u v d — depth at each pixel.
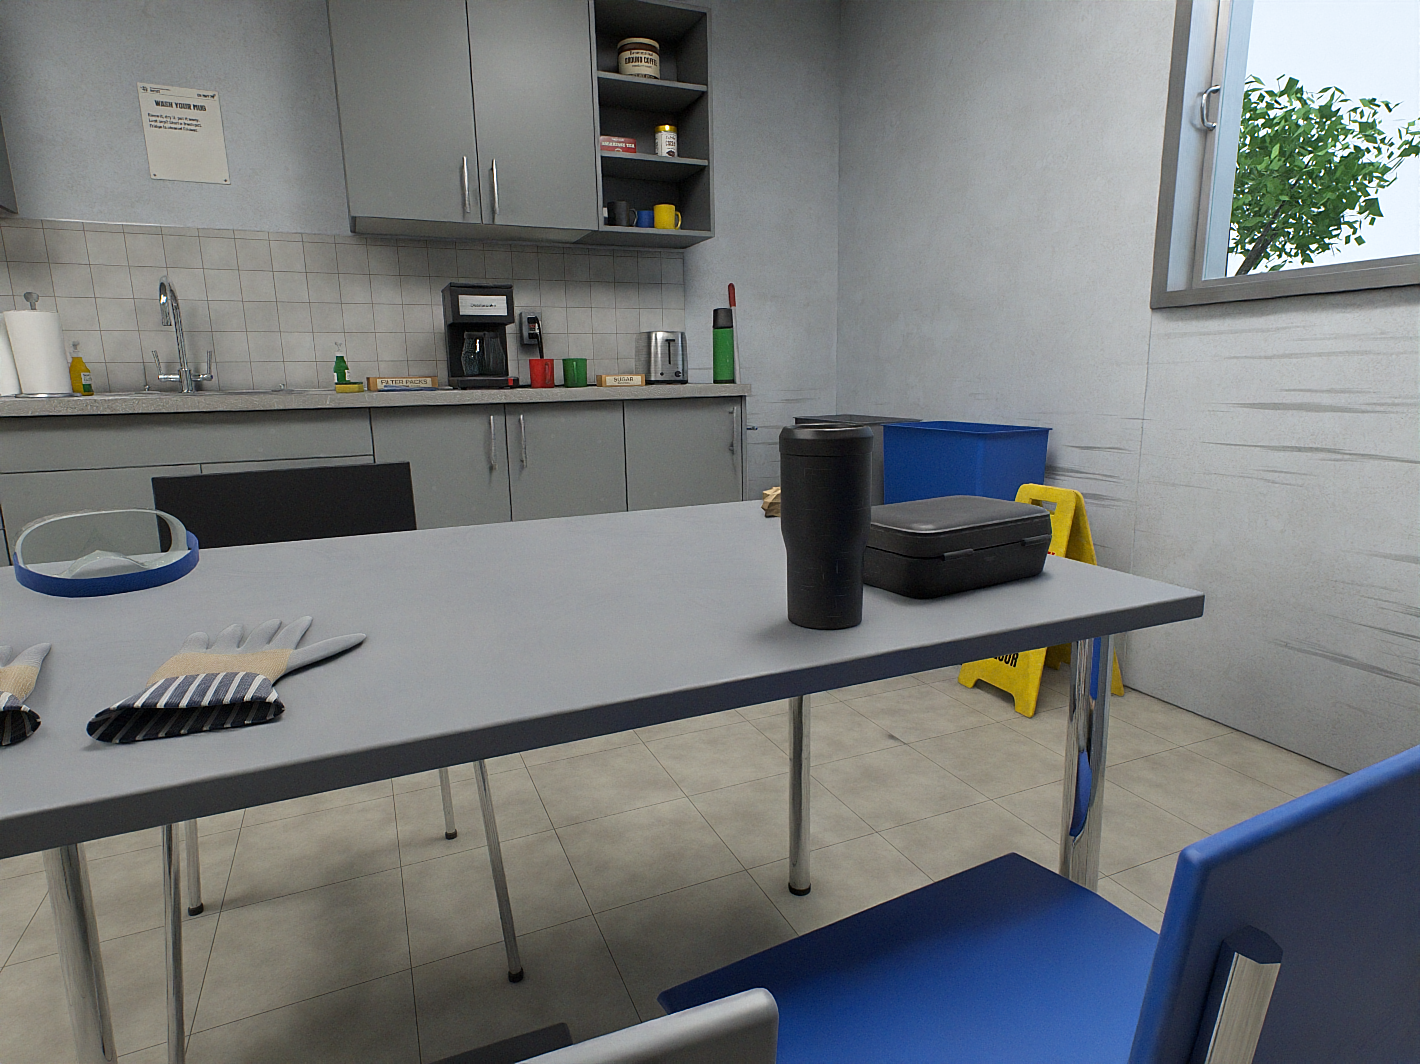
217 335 2.737
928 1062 0.603
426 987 1.299
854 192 3.486
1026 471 2.530
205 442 2.280
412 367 2.994
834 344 3.705
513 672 0.622
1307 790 1.848
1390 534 1.796
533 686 0.593
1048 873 0.829
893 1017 0.643
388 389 2.504
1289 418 1.962
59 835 0.445
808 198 3.537
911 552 0.785
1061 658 2.546
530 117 2.720
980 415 2.908
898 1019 0.641
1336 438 1.875
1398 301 1.746
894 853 1.627
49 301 2.549
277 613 0.792
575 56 2.747
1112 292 2.372
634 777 1.949
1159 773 1.930
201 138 2.641
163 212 2.635
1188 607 0.796
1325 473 1.902
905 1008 0.652
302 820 1.794
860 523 0.693
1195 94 2.132
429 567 0.970
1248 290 1.993
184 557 0.929
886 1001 0.659
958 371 2.992
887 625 0.719
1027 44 2.579
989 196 2.778
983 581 0.830
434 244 2.958
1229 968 0.276
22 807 0.442
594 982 1.300
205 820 1.805
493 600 0.823
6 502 2.127
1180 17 2.112
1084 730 0.851
